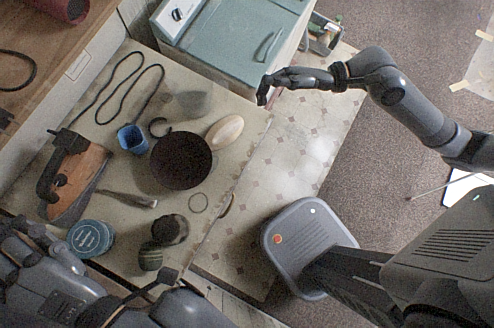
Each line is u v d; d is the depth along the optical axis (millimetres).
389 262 480
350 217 1706
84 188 786
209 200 826
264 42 929
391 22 2028
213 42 919
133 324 336
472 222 423
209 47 914
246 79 896
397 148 1820
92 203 806
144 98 884
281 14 956
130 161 838
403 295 424
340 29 1722
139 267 776
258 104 601
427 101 560
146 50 920
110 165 832
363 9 2039
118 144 847
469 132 644
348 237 1427
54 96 782
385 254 960
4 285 328
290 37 965
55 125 841
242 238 1641
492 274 311
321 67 1914
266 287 1590
